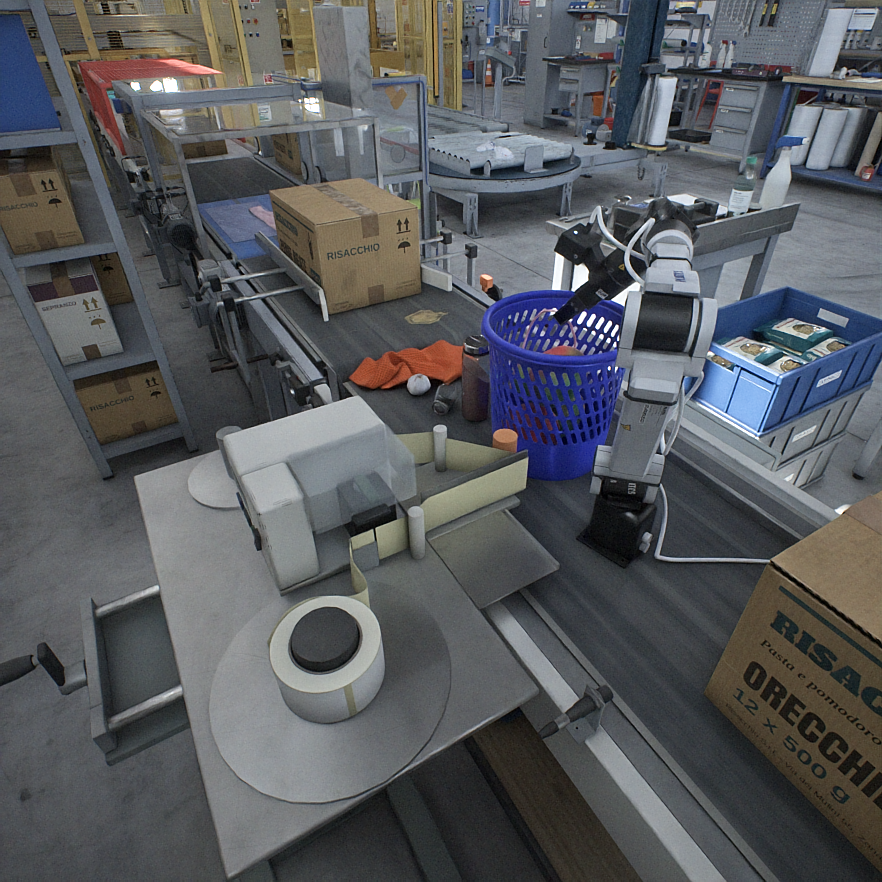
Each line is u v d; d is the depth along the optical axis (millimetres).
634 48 4915
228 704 647
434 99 7109
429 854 1154
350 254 1533
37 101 1602
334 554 815
